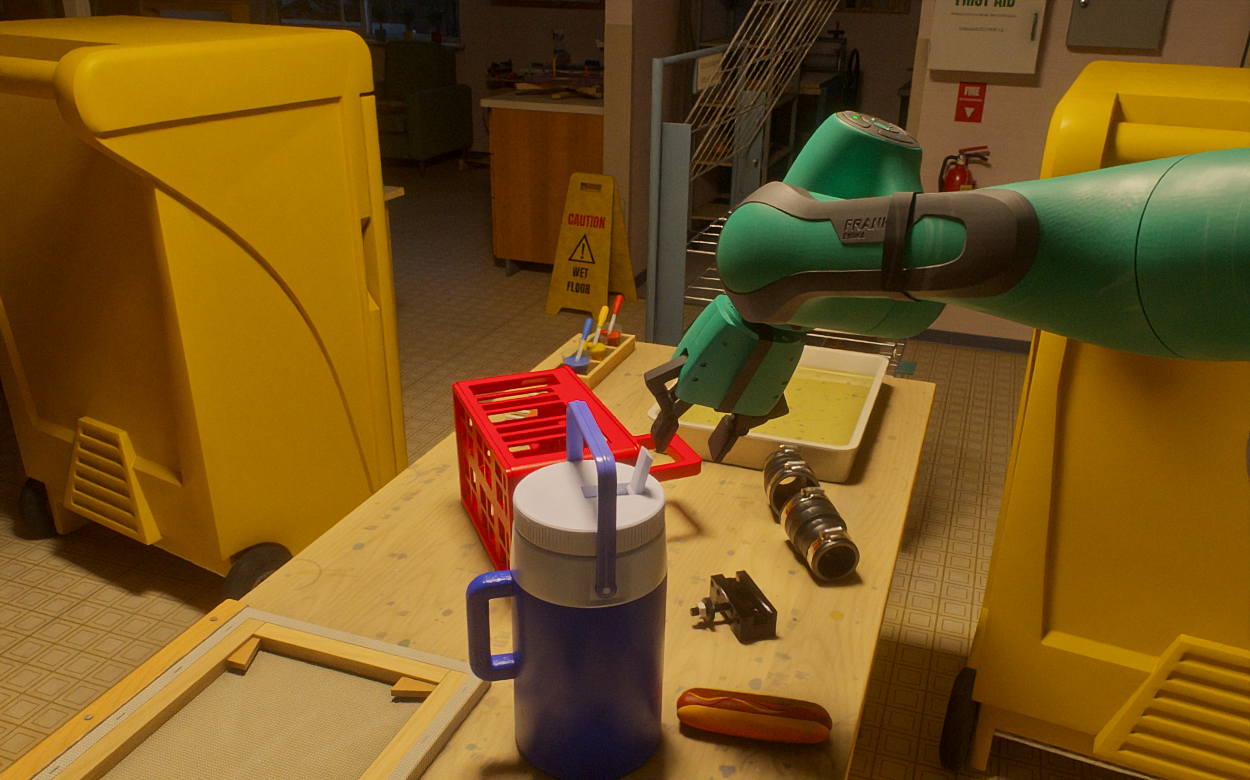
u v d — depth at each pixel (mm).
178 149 1930
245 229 2099
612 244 4624
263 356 2236
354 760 943
